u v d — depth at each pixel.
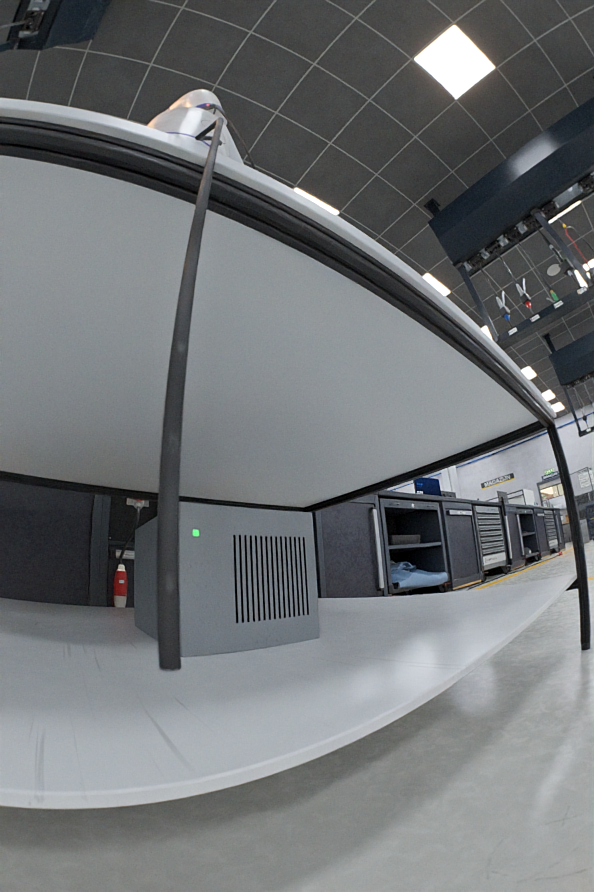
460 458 1.082
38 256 0.323
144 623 0.633
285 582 0.567
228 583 0.513
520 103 1.511
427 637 0.446
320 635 0.590
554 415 0.818
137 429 0.815
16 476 1.095
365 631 0.581
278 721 0.215
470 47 1.140
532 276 3.690
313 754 0.167
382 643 0.460
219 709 0.241
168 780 0.125
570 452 7.873
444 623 0.528
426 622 0.573
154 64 1.497
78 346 0.501
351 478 1.313
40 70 1.205
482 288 4.087
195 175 0.245
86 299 0.409
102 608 1.058
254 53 1.511
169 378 0.112
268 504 1.679
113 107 1.812
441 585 2.955
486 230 2.231
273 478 1.259
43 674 0.271
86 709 0.207
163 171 0.235
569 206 1.707
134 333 0.491
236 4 1.041
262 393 0.690
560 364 4.485
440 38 1.148
